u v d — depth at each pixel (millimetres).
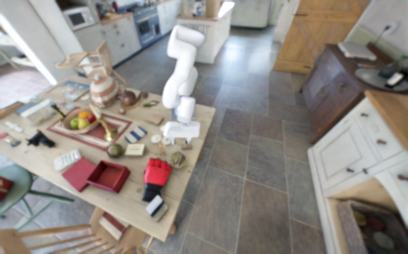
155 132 1046
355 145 1132
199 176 1562
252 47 4037
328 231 1162
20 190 1074
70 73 2955
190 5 5280
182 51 696
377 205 1158
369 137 1034
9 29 2158
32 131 1076
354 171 1081
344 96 1432
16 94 2700
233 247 1160
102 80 1209
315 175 1487
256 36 4669
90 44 2620
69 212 1353
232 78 2930
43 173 849
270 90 2620
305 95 2272
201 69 3219
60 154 935
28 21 2241
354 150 1130
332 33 2414
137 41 3676
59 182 811
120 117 1160
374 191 1065
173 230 1156
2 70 3382
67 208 1377
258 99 2449
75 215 1336
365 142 1053
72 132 989
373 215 1164
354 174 1075
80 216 1329
